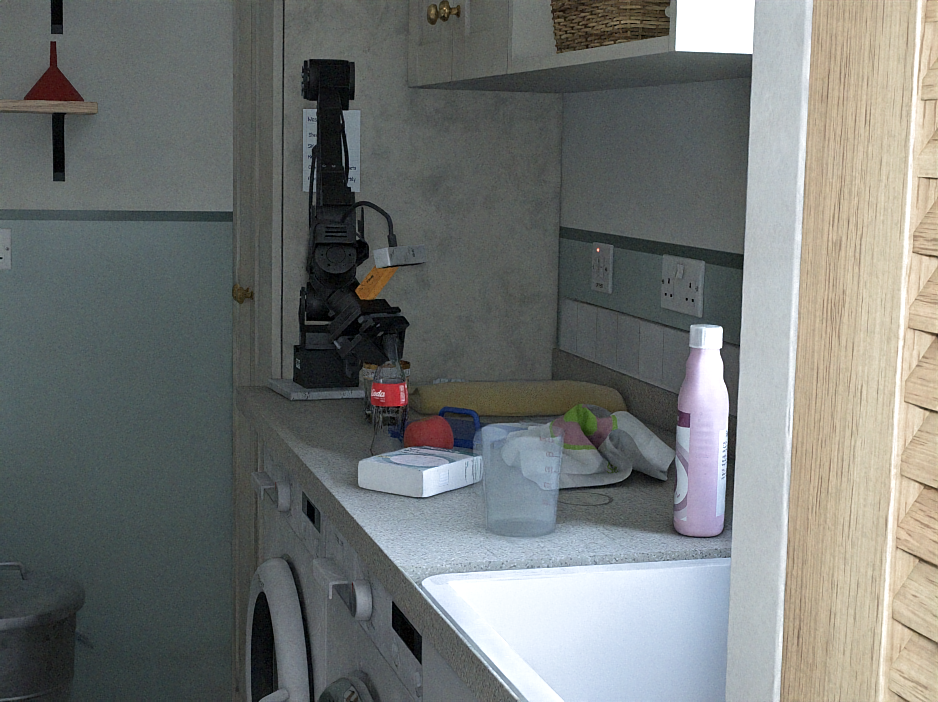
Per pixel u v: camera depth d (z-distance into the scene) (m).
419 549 1.683
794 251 0.613
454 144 2.882
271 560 2.570
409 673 1.753
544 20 2.227
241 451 3.307
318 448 2.238
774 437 0.631
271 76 2.790
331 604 2.214
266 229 2.926
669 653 1.678
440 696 1.527
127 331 3.303
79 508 3.322
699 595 1.680
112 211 3.263
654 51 1.722
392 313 2.196
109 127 3.240
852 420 0.572
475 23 2.419
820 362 0.594
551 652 1.639
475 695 1.338
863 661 0.567
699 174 2.354
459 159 2.888
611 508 1.897
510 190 2.923
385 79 2.831
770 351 0.633
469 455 2.020
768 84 0.632
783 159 0.620
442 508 1.878
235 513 3.354
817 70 0.593
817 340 0.596
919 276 0.539
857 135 0.565
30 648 2.998
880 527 0.554
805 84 0.604
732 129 2.243
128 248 3.282
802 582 0.610
